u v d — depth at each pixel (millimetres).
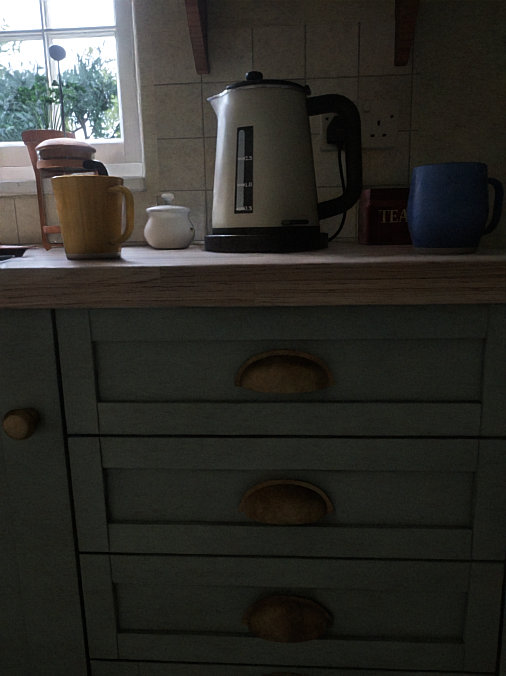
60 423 562
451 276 465
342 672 603
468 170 525
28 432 534
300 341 535
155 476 577
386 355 532
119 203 607
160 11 1006
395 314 515
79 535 589
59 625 615
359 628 599
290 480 556
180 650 611
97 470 571
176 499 581
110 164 1204
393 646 592
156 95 1029
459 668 592
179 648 611
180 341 543
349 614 596
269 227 679
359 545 569
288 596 585
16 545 597
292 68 1003
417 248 571
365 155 1026
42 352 547
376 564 572
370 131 981
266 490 553
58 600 608
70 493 582
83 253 593
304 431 546
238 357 543
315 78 1004
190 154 1047
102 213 588
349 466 551
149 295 486
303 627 568
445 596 583
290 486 553
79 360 546
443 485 557
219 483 573
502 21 972
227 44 1001
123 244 1093
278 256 581
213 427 552
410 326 517
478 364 528
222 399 553
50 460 572
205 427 553
